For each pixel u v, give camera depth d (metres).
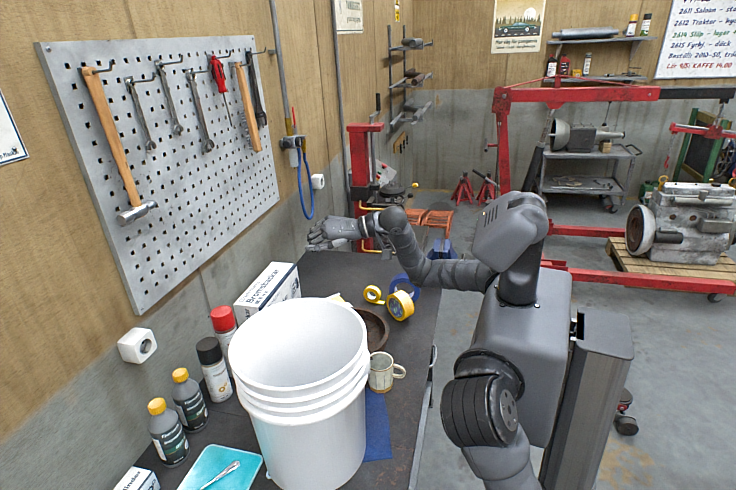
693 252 3.113
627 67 4.252
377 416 1.149
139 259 1.012
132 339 0.987
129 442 1.042
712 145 3.844
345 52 2.449
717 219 2.959
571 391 0.783
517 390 0.692
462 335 2.776
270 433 0.866
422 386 1.239
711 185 2.983
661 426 2.082
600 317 0.795
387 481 0.982
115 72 0.910
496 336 0.710
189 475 1.018
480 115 4.820
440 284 1.195
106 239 0.936
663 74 4.191
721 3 3.838
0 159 0.715
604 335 0.749
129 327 1.017
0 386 0.742
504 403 0.642
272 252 1.721
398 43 3.913
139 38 0.988
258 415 0.835
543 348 0.678
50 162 0.802
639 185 4.723
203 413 1.129
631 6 4.024
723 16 3.876
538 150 3.147
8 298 0.745
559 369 0.673
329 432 0.869
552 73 4.331
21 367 0.775
